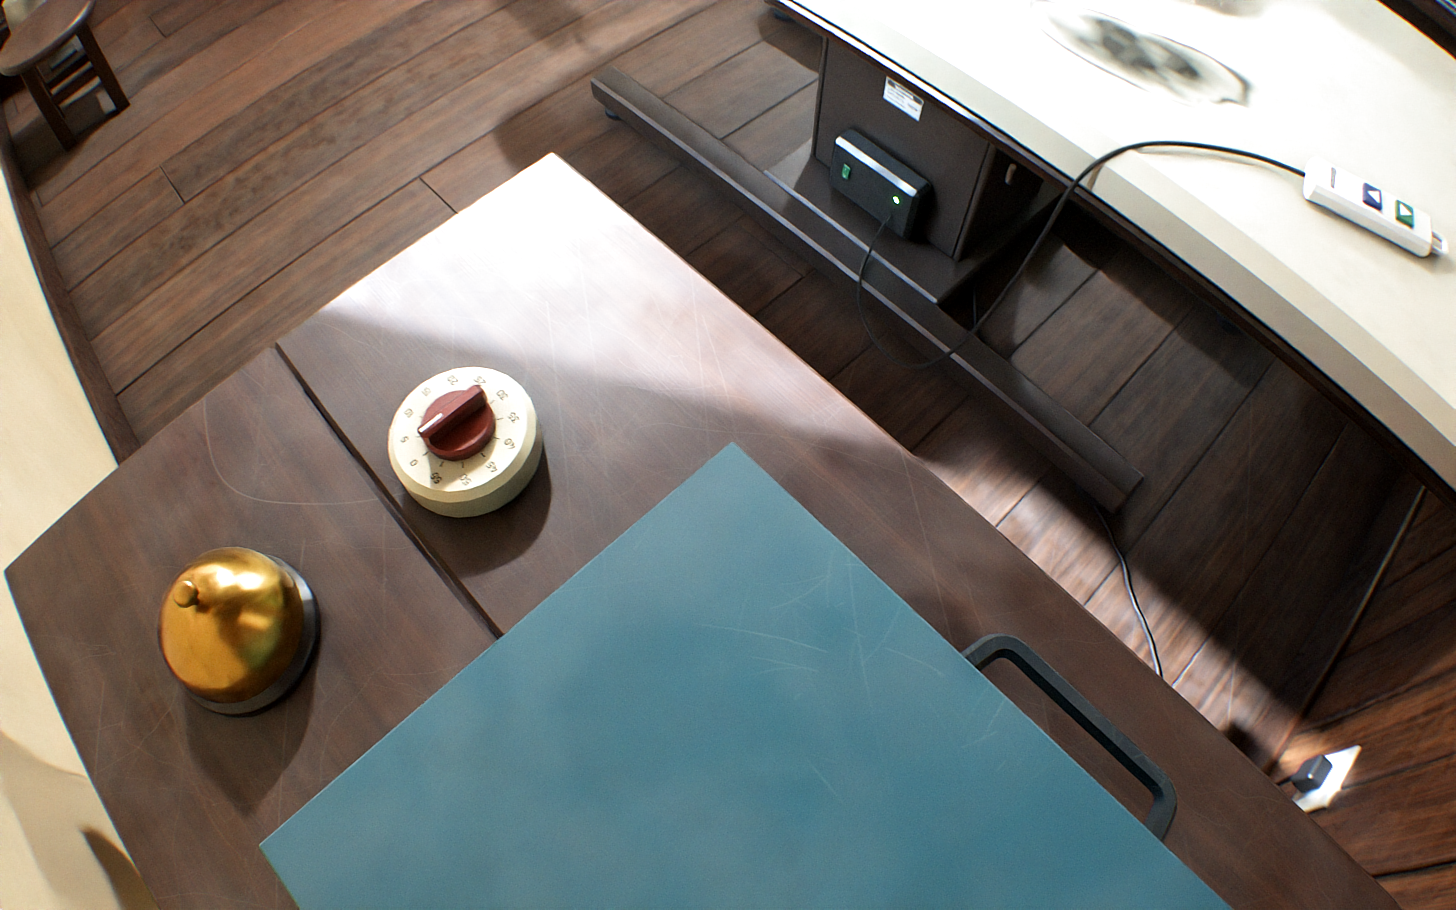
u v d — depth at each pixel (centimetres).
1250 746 108.9
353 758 38.2
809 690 29.9
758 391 47.6
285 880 26.3
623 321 49.6
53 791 44.7
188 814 36.4
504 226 52.9
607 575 31.7
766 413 46.9
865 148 137.3
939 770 28.7
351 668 40.2
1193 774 38.2
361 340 48.9
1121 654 41.0
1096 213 87.3
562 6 186.5
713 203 157.8
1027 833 27.7
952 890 26.8
